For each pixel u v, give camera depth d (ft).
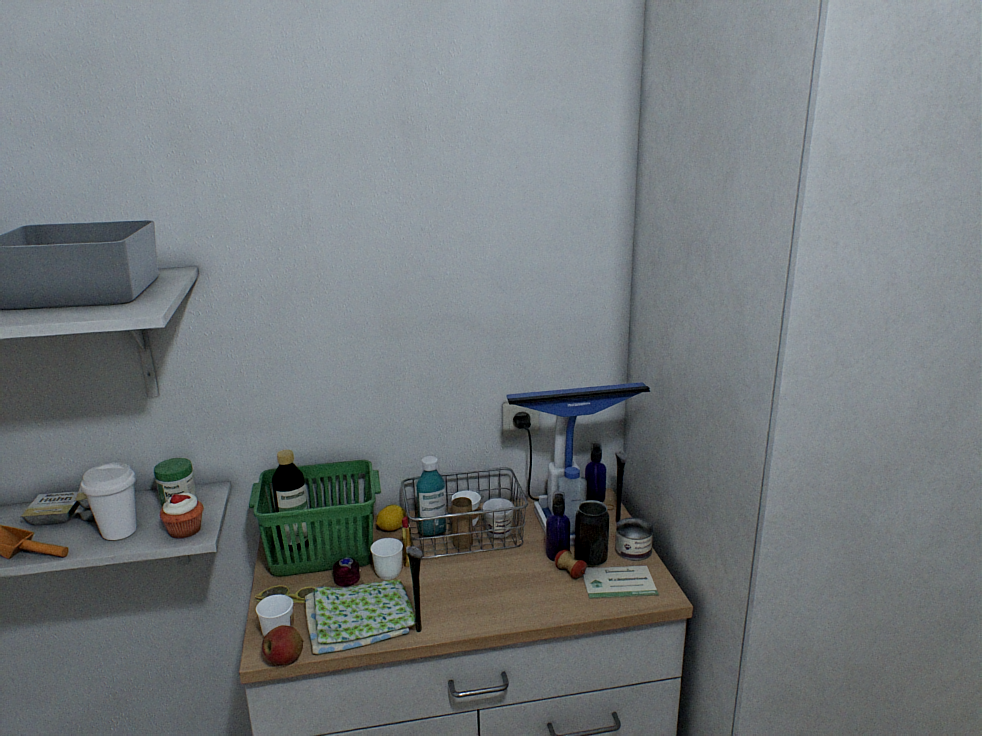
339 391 5.278
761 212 3.656
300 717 4.420
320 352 5.158
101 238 4.450
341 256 4.966
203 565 5.534
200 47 4.406
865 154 3.303
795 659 4.261
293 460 5.064
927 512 4.074
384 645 4.347
